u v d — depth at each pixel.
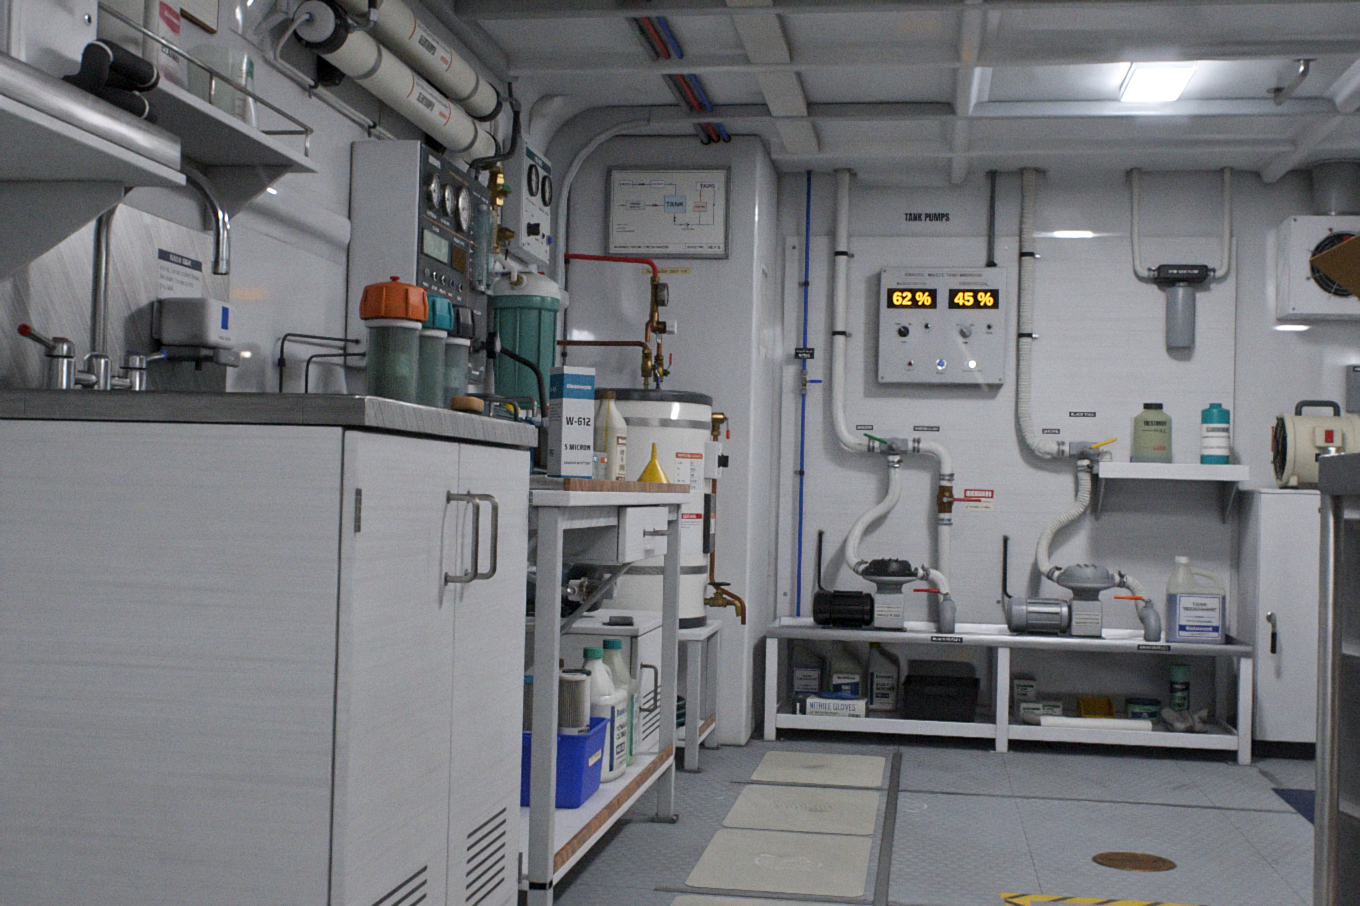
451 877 2.194
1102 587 5.157
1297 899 3.276
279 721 1.801
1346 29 3.815
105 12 2.047
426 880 2.081
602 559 3.145
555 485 3.013
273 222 2.851
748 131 5.059
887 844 3.683
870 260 5.624
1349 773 2.751
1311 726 5.047
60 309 2.151
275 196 2.781
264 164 2.574
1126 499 5.469
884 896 3.204
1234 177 5.459
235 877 1.805
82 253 2.204
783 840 3.697
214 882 1.809
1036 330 5.529
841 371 5.574
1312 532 5.060
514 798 2.524
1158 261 5.471
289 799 1.797
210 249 2.593
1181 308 5.359
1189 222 5.478
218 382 2.634
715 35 4.004
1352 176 5.234
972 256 5.569
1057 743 5.297
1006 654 5.071
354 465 1.797
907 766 4.767
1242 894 3.306
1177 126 4.841
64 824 1.839
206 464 1.822
